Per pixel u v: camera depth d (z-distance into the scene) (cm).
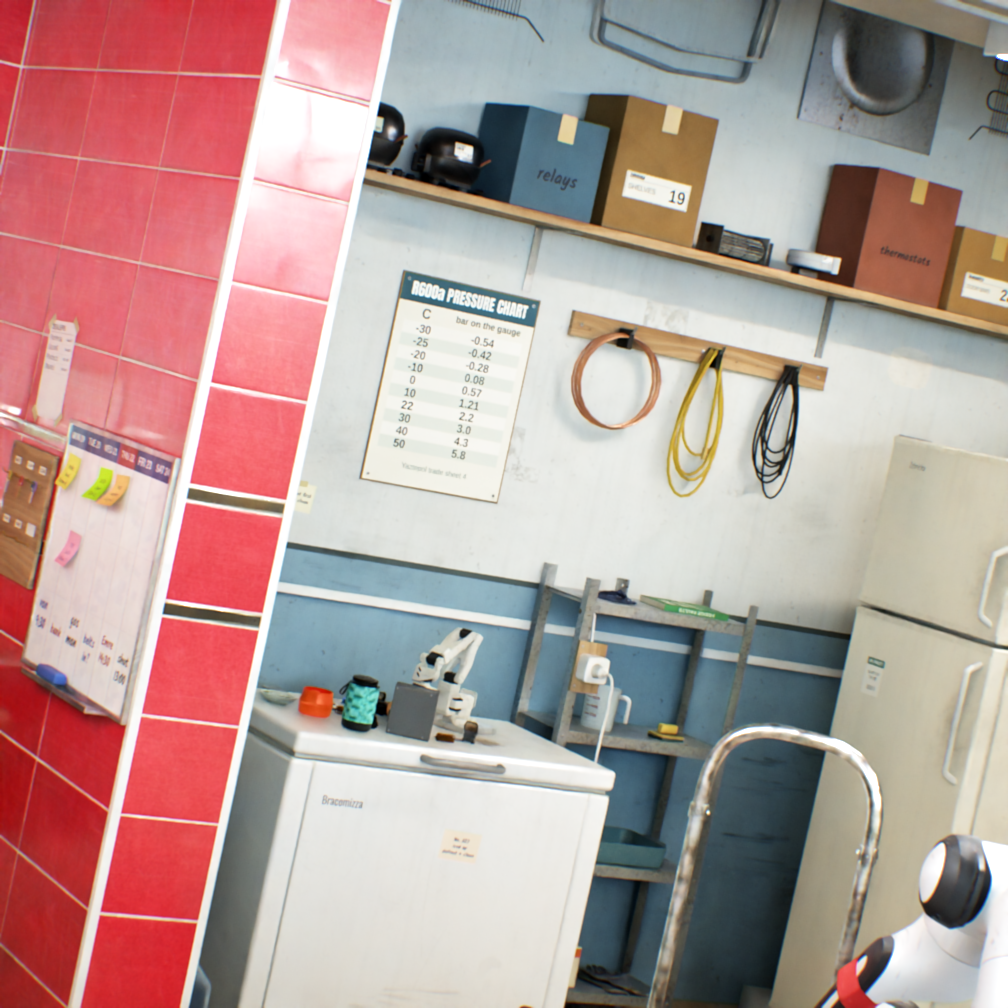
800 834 805.4
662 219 721.2
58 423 595.0
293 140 530.8
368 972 663.1
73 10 629.6
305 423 541.2
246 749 666.3
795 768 800.7
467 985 677.4
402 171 709.3
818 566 793.6
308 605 715.3
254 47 533.0
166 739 537.3
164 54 574.7
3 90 654.7
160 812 539.1
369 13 534.5
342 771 651.1
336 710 690.0
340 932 657.6
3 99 655.1
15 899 572.0
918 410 802.5
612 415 751.7
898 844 705.8
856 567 800.3
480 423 731.2
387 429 717.9
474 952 676.9
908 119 782.7
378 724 681.6
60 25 635.9
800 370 777.7
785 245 770.8
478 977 678.6
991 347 812.1
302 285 536.5
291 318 536.4
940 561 709.2
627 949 777.3
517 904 680.9
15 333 629.2
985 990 279.6
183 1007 547.9
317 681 720.1
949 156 793.8
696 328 760.6
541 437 741.8
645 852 749.2
